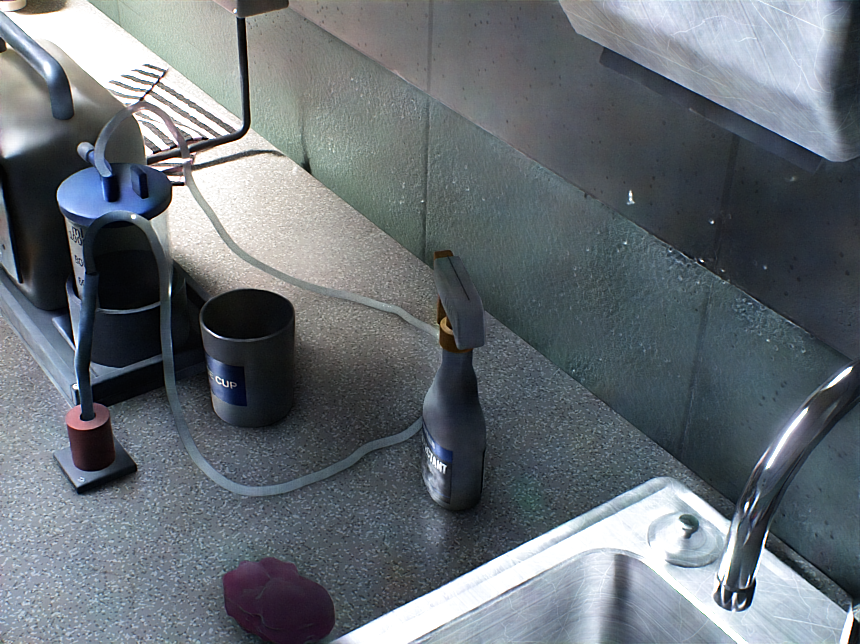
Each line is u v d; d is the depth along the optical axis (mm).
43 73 1317
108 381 1292
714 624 1095
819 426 773
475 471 1172
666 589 1136
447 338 1117
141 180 1249
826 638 1078
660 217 1200
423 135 1493
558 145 1291
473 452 1157
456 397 1141
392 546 1157
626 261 1260
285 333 1239
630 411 1329
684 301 1208
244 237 1585
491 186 1411
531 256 1389
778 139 945
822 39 819
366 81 1559
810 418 774
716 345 1190
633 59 1020
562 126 1276
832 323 1065
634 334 1285
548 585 1142
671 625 1143
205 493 1207
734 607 823
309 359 1383
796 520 1175
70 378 1290
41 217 1327
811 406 777
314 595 1066
